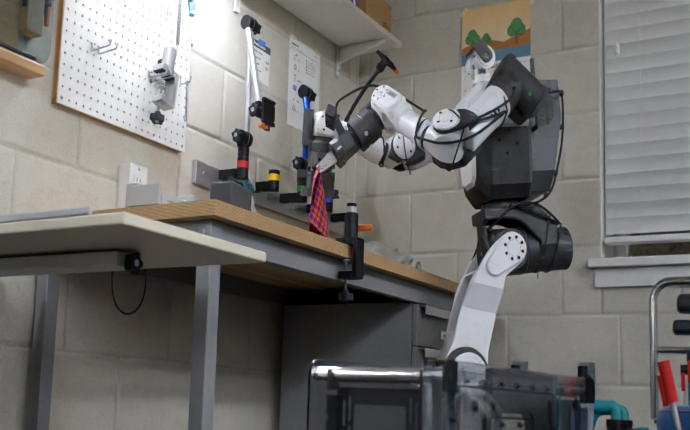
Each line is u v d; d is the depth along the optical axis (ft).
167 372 9.072
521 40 11.474
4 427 7.384
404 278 9.433
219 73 9.990
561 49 11.207
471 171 9.273
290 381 10.398
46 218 5.215
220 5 10.057
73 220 5.093
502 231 9.194
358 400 4.332
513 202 9.305
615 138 10.822
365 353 9.958
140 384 8.739
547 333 10.823
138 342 8.740
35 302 7.703
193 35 9.637
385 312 9.899
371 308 9.993
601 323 10.518
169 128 9.130
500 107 8.392
